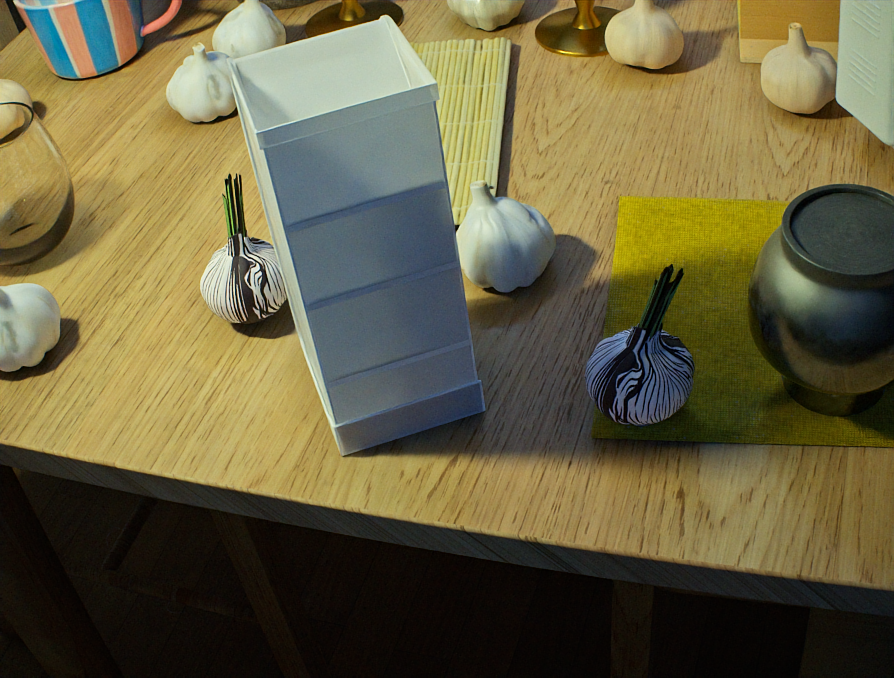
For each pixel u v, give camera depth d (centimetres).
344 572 150.0
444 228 56.3
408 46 93.6
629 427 62.3
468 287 72.4
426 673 137.4
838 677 73.2
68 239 81.9
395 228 55.5
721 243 72.1
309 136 51.0
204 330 72.6
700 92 85.6
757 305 58.0
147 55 101.5
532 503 59.5
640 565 56.7
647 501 58.6
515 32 95.5
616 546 56.9
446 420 64.2
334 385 60.4
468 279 73.0
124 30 97.7
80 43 96.1
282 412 66.5
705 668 132.6
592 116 84.8
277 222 61.4
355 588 147.9
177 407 67.9
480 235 69.2
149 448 65.7
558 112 85.7
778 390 62.7
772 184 76.4
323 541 154.2
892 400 60.9
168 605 149.1
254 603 116.3
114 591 151.7
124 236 81.2
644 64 86.8
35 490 166.9
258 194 82.7
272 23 95.1
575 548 57.3
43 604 105.0
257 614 117.7
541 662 136.5
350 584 148.5
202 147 88.4
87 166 88.9
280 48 55.5
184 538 157.2
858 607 54.1
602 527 57.8
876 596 53.2
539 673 135.4
